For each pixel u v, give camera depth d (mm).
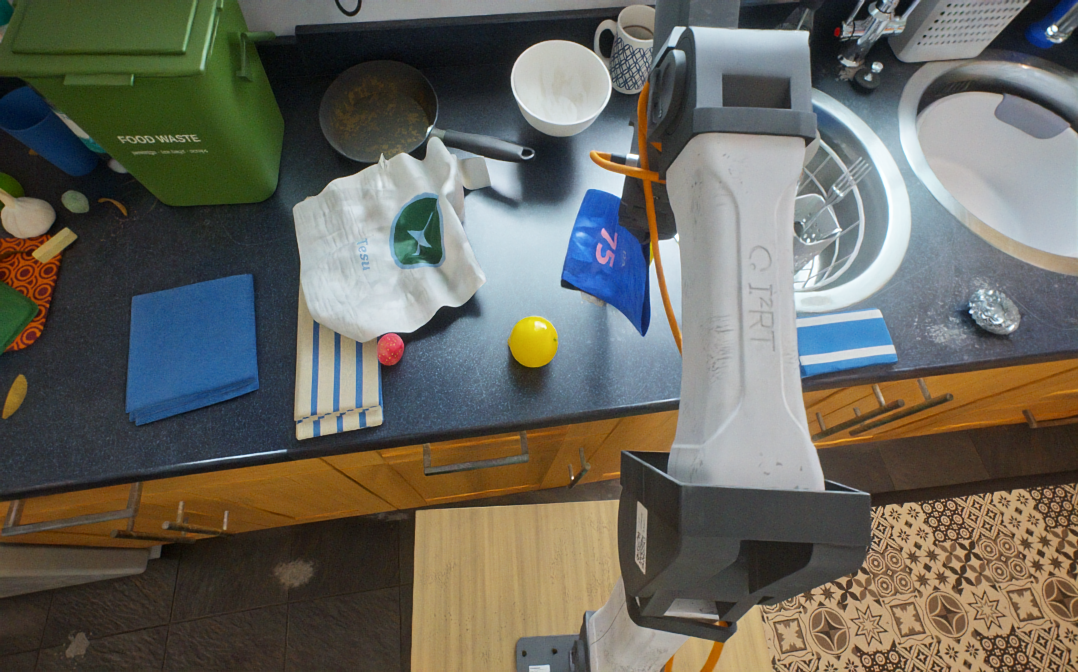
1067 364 873
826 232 766
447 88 838
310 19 770
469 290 656
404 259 696
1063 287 733
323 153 774
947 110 939
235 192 705
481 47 831
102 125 583
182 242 702
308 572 1369
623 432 849
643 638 352
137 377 614
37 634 1294
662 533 241
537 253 720
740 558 273
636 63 793
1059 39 748
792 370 235
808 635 1362
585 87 766
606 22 787
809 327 678
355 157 767
